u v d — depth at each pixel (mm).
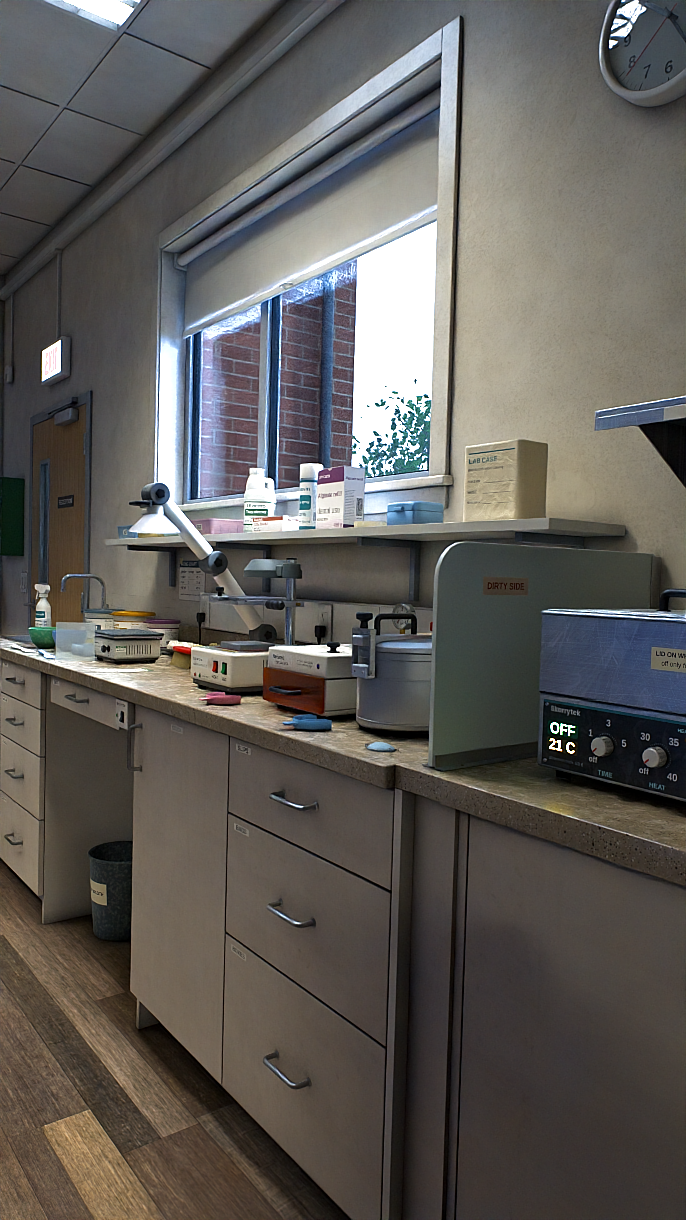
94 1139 1797
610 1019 1081
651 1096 1034
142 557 3672
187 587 3320
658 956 1026
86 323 4216
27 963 2590
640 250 1703
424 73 2228
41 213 4420
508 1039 1220
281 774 1635
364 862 1428
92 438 4152
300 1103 1584
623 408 1387
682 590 1263
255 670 2087
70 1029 2225
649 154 1686
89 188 4115
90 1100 1929
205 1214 1595
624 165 1732
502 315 2000
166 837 2049
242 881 1756
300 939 1583
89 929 2847
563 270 1857
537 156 1914
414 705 1580
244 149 2965
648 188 1688
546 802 1150
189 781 1950
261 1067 1697
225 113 3074
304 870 1572
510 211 1979
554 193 1876
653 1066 1032
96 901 2771
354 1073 1451
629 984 1059
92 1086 1982
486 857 1254
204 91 3205
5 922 2885
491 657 1398
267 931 1677
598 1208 1096
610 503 1761
